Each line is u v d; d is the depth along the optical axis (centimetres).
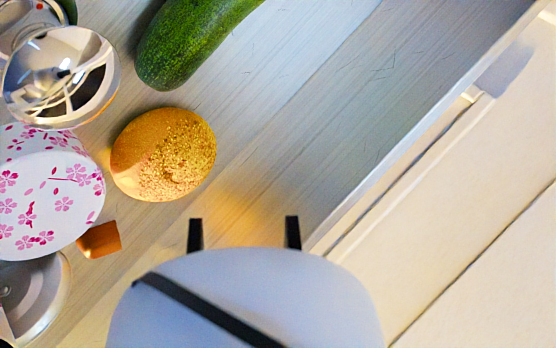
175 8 33.2
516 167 52.5
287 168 44.8
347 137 43.4
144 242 47.4
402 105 42.3
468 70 40.9
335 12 44.3
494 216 51.8
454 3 43.4
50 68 24.4
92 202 36.9
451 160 55.5
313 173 43.6
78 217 37.0
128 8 34.2
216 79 41.4
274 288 14.6
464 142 55.6
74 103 25.8
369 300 16.1
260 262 15.3
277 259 15.5
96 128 38.0
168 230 47.8
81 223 37.4
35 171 33.0
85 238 42.3
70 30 24.6
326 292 15.0
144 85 38.1
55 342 48.5
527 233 49.0
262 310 14.0
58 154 33.3
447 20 43.2
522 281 47.8
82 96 25.8
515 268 48.4
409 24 44.6
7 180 32.3
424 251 53.5
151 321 14.3
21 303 35.4
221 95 42.6
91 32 25.3
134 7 34.4
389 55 44.4
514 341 46.5
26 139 33.2
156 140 37.9
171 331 13.8
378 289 54.1
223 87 42.3
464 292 49.5
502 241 49.7
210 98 42.2
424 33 43.7
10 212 33.7
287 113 46.7
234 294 14.4
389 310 53.0
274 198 44.3
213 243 45.3
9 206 33.4
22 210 34.1
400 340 50.5
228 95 43.1
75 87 25.3
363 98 44.0
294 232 18.3
